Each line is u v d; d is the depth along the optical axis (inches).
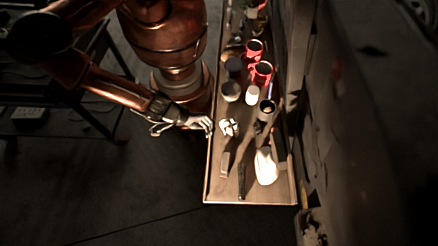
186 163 60.24
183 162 60.35
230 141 31.64
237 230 51.60
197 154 61.92
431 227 7.57
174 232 50.66
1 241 47.88
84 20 19.64
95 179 56.47
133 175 57.59
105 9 21.76
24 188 54.30
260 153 26.43
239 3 52.98
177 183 57.03
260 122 33.78
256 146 31.41
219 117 33.90
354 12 13.23
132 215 52.19
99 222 50.98
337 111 14.39
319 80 19.10
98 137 56.02
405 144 8.52
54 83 36.91
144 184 56.43
